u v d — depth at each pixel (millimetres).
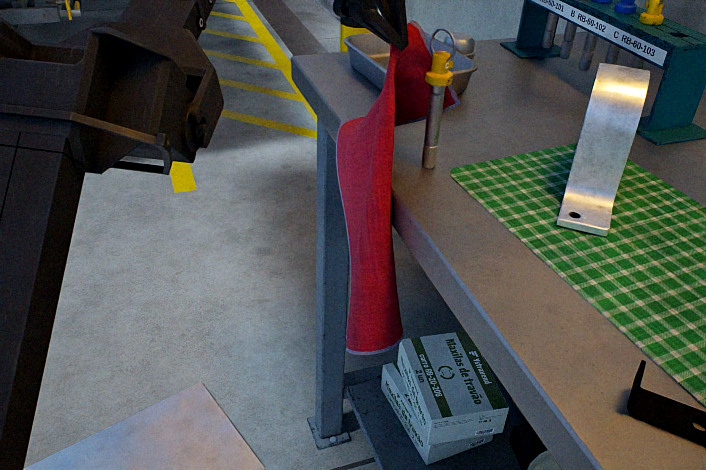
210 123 345
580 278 557
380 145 640
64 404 1505
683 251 596
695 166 739
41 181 263
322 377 1327
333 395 1369
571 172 641
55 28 3696
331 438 1440
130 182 2335
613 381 462
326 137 1005
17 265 259
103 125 268
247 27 3848
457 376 1209
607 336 500
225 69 3278
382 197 655
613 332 505
